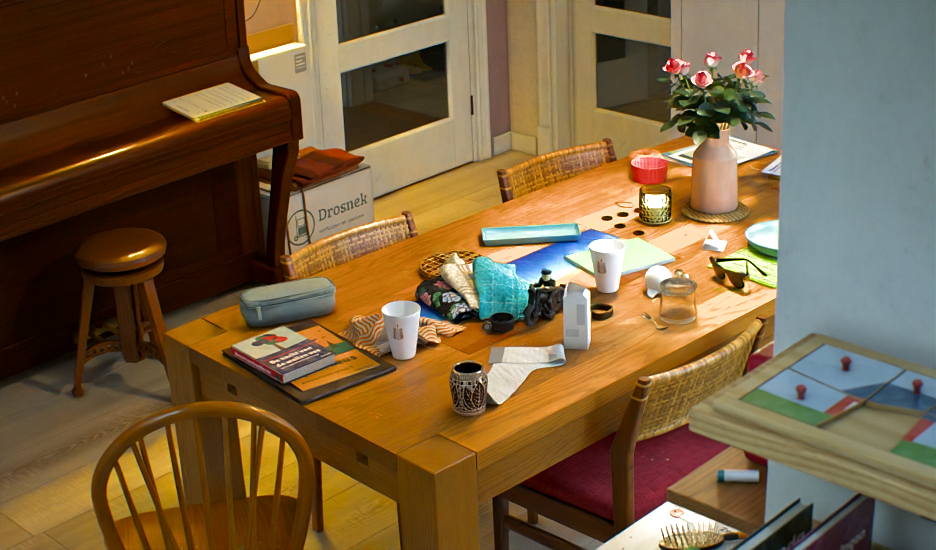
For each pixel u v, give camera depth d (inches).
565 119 278.78
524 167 181.67
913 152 54.95
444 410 128.80
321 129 251.88
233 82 214.71
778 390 55.32
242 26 215.47
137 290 203.26
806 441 52.36
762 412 53.84
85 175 188.86
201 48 211.46
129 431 116.04
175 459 118.18
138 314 198.44
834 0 55.36
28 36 190.69
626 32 265.38
